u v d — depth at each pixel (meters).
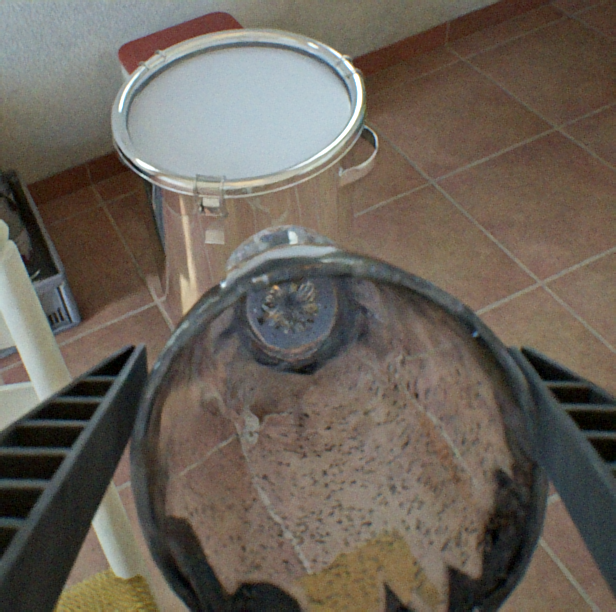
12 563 0.104
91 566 1.364
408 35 2.200
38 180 1.957
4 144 1.856
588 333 1.571
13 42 1.710
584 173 1.872
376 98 2.156
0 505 0.124
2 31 1.685
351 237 1.351
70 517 0.128
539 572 1.282
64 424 0.144
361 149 2.019
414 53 2.246
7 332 0.681
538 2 2.336
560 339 1.568
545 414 0.147
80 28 1.757
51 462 0.134
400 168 1.954
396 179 1.929
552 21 2.305
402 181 1.922
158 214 1.223
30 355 0.680
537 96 2.083
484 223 1.798
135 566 0.887
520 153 1.942
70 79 1.824
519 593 1.264
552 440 0.143
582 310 1.610
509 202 1.834
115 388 0.159
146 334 1.688
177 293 1.352
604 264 1.683
